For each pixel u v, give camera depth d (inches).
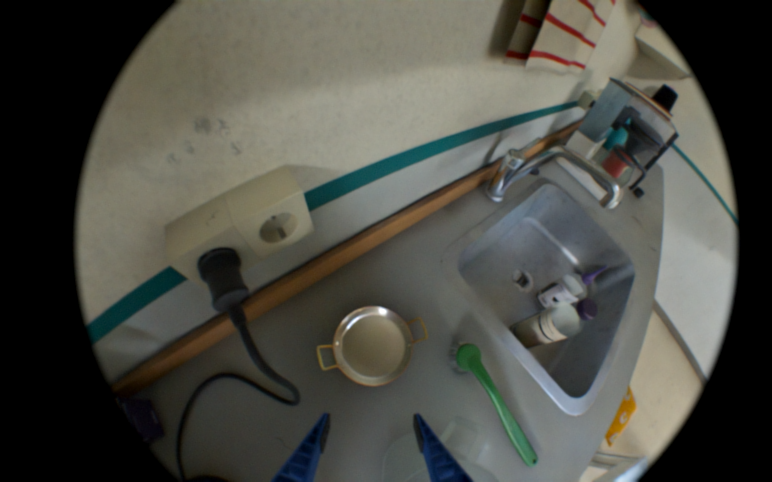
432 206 18.62
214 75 4.28
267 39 4.51
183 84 3.84
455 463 3.90
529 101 17.34
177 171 5.25
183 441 7.84
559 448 10.61
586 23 8.32
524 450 10.15
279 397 10.69
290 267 13.14
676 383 43.33
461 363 12.23
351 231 14.88
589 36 10.59
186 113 4.41
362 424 10.88
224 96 4.89
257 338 12.43
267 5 3.78
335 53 6.09
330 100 7.36
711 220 34.47
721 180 28.76
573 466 9.81
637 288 18.50
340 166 10.17
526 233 28.32
